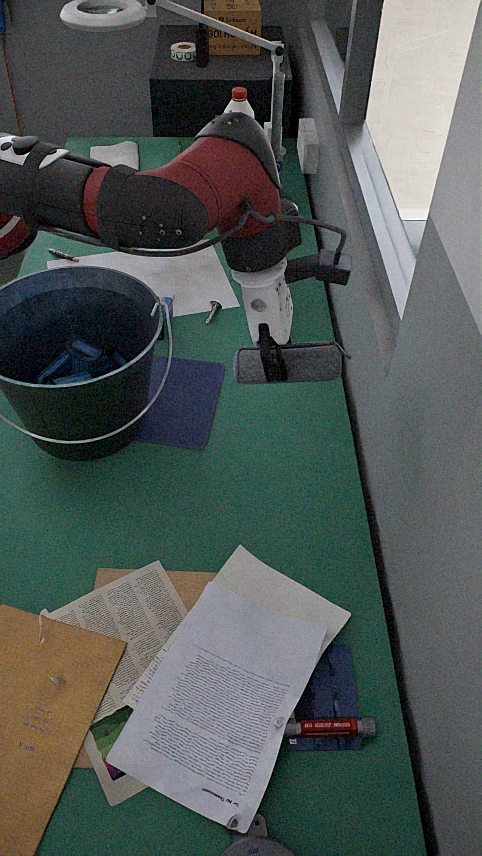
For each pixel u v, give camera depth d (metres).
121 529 1.103
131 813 0.817
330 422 1.277
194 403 1.302
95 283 1.215
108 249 1.672
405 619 0.967
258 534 1.101
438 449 0.818
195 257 1.653
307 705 0.908
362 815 0.820
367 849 0.794
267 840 0.763
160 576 1.041
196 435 1.245
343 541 1.095
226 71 2.067
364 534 1.105
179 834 0.802
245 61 2.131
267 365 0.928
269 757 0.839
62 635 0.969
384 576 1.093
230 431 1.257
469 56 0.703
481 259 0.678
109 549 1.076
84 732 0.874
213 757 0.859
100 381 1.017
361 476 1.273
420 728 0.891
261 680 0.927
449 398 0.778
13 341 1.199
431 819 0.841
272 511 1.133
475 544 0.698
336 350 0.954
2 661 0.940
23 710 0.896
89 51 2.594
